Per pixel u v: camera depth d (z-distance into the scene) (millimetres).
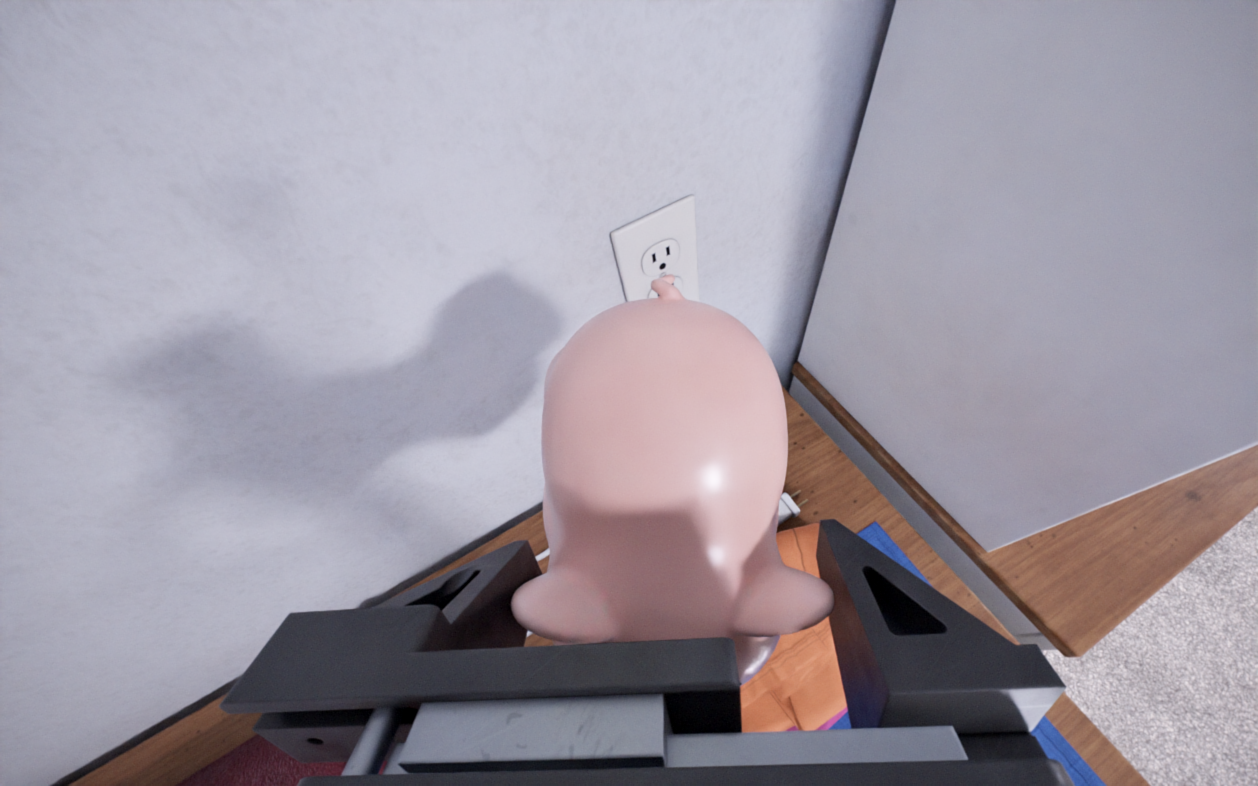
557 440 122
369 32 178
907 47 279
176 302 210
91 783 435
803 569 432
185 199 186
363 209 221
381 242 237
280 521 347
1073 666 1023
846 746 64
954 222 309
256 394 263
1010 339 315
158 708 450
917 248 345
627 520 114
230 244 204
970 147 276
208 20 155
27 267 176
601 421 115
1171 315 230
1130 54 198
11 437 215
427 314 282
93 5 142
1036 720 89
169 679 423
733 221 362
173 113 167
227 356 239
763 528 125
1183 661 1006
